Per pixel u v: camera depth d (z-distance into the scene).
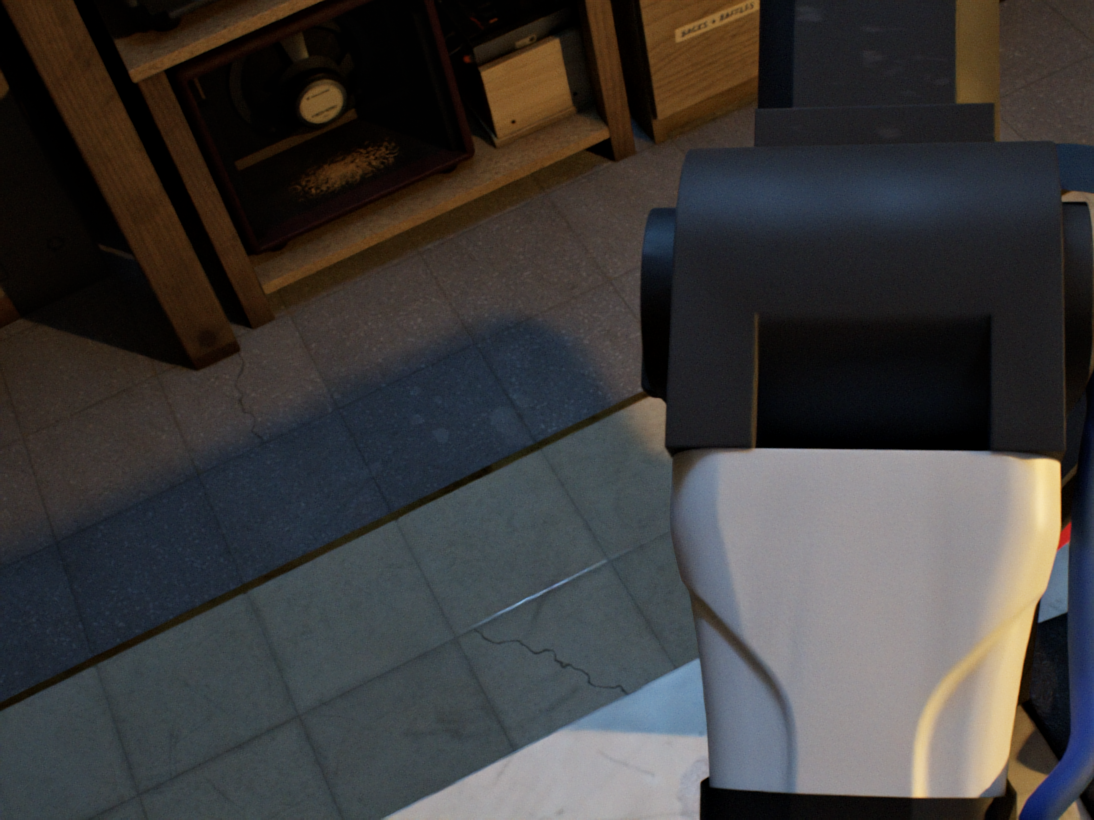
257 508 1.998
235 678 1.850
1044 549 0.256
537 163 2.202
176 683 1.859
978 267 0.265
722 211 0.278
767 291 0.272
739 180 0.281
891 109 0.332
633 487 1.919
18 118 2.063
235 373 2.146
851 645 0.256
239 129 2.192
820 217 0.273
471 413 2.032
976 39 0.356
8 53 2.466
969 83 0.353
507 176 2.194
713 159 0.288
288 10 1.859
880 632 0.255
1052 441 0.256
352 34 2.154
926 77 0.333
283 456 2.042
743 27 2.168
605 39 2.103
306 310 2.195
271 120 2.181
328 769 1.756
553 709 1.755
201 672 1.863
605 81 2.154
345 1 1.931
